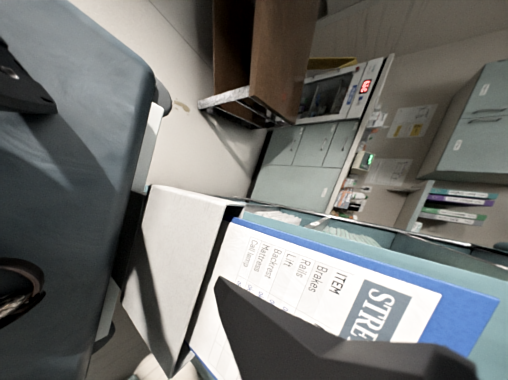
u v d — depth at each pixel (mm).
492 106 965
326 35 1430
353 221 915
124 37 598
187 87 845
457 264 385
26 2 98
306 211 1070
